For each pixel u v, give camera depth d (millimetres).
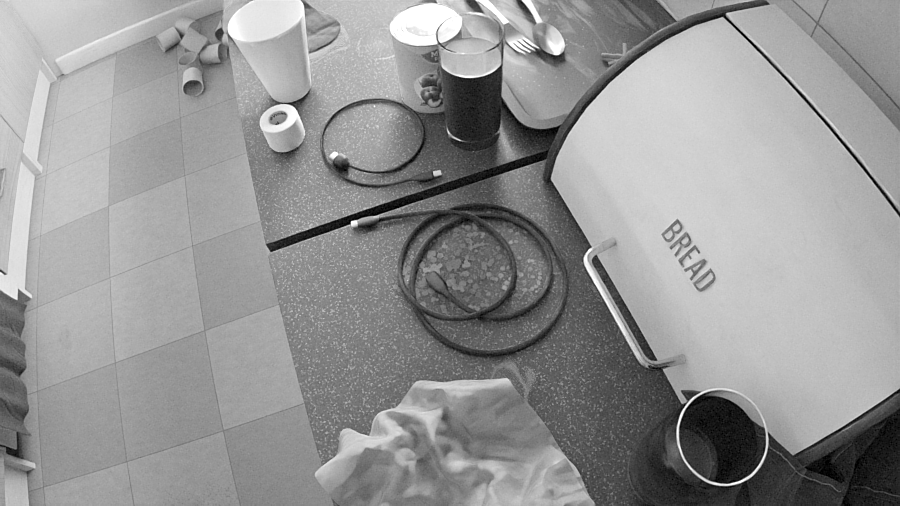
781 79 419
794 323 359
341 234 568
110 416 1392
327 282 541
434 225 568
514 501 405
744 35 496
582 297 522
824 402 336
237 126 1900
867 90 463
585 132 507
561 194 566
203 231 1683
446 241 558
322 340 512
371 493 431
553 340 502
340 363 500
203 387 1431
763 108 409
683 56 450
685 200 427
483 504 414
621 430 459
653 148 450
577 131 515
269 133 599
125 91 2055
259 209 589
